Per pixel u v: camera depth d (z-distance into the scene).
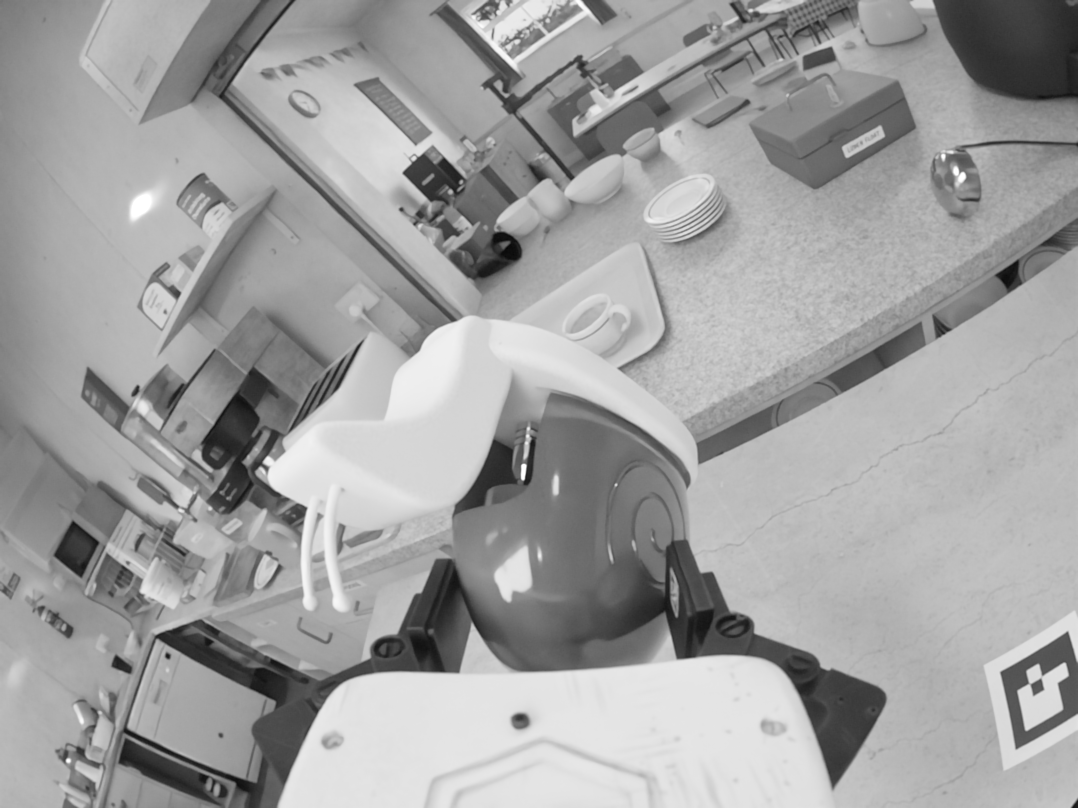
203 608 1.373
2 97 0.642
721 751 0.063
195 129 0.866
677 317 0.667
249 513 1.275
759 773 0.057
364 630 1.114
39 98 0.697
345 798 0.060
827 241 0.541
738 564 0.397
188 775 1.902
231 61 0.712
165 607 1.928
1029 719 0.133
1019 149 0.343
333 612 1.058
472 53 4.737
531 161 5.145
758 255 0.626
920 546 0.282
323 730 0.076
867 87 0.524
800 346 0.479
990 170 0.375
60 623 1.707
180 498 1.946
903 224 0.456
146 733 1.553
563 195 1.264
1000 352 0.301
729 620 0.116
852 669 0.264
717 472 0.481
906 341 0.567
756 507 0.422
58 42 0.598
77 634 1.830
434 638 0.127
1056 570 0.176
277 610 1.122
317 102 3.056
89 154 0.861
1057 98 0.298
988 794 0.121
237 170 0.949
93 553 1.925
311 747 0.072
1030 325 0.282
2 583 1.498
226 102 0.809
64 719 1.436
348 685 0.089
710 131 1.045
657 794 0.058
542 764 0.068
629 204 1.054
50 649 1.608
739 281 0.621
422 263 1.128
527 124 3.103
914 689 0.218
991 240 0.341
